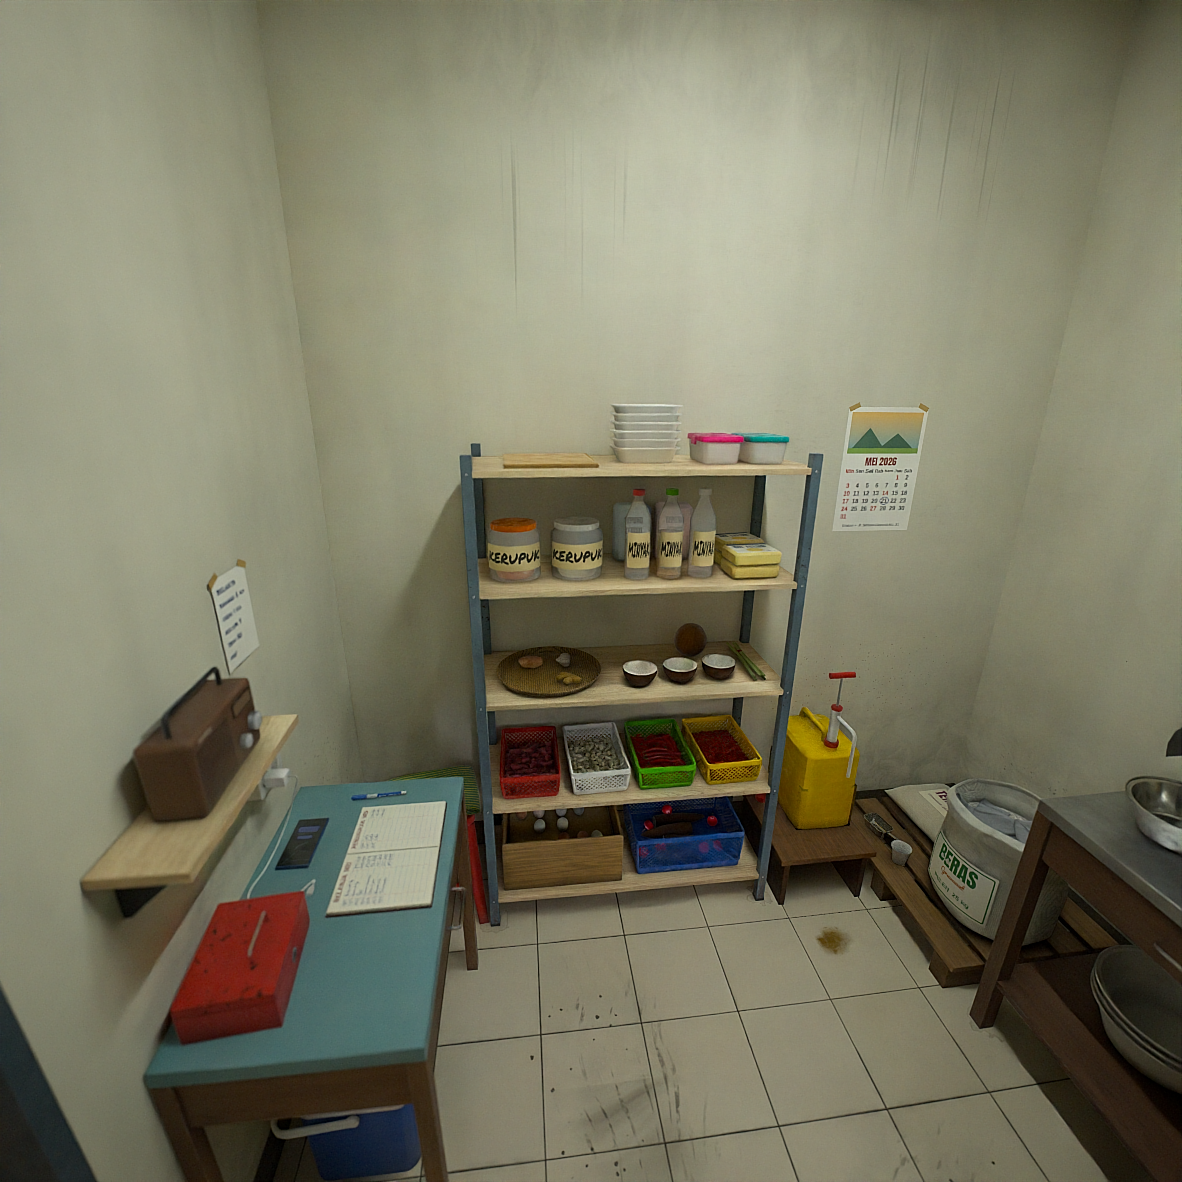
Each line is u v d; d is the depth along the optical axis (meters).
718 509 2.038
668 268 1.769
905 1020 1.704
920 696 2.406
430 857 1.346
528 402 1.849
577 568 1.708
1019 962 1.800
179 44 1.106
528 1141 1.420
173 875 0.816
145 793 0.889
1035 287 1.916
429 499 1.910
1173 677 1.673
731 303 1.823
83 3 0.851
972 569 2.238
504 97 1.580
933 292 1.884
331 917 1.199
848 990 1.794
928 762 2.527
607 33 1.560
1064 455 1.999
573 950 1.926
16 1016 0.694
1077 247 1.889
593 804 1.896
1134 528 1.771
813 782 2.088
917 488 2.101
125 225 0.945
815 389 1.942
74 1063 0.778
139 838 0.879
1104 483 1.861
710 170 1.696
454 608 2.042
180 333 1.099
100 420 0.880
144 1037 0.924
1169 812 1.388
